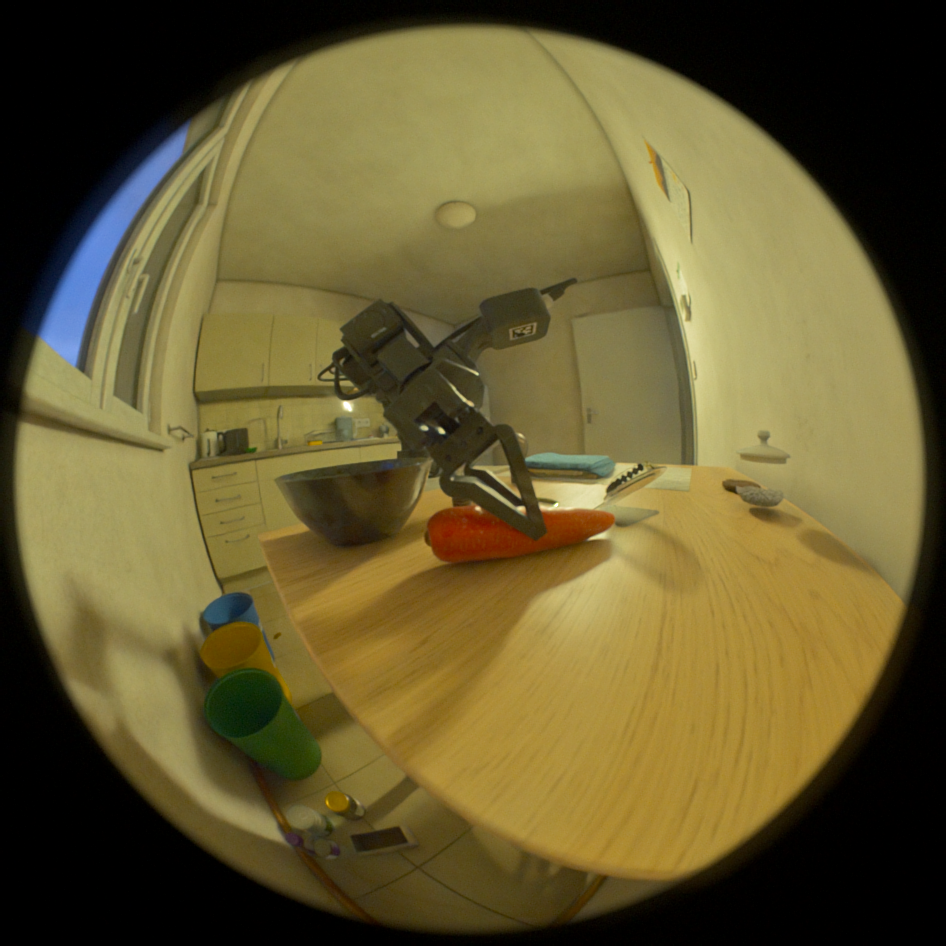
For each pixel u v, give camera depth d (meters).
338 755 0.395
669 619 0.090
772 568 0.087
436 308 2.802
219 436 1.403
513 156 0.672
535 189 0.950
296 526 0.288
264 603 1.140
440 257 1.777
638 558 0.156
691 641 0.071
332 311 2.040
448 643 0.103
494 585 0.151
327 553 0.207
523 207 1.148
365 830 0.167
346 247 1.394
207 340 1.030
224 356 1.169
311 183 0.636
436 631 0.111
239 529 1.204
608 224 1.176
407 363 0.182
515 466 0.146
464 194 1.026
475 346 0.174
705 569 0.119
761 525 0.145
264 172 0.376
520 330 0.169
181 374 0.727
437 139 0.532
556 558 0.177
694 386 0.986
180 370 0.699
